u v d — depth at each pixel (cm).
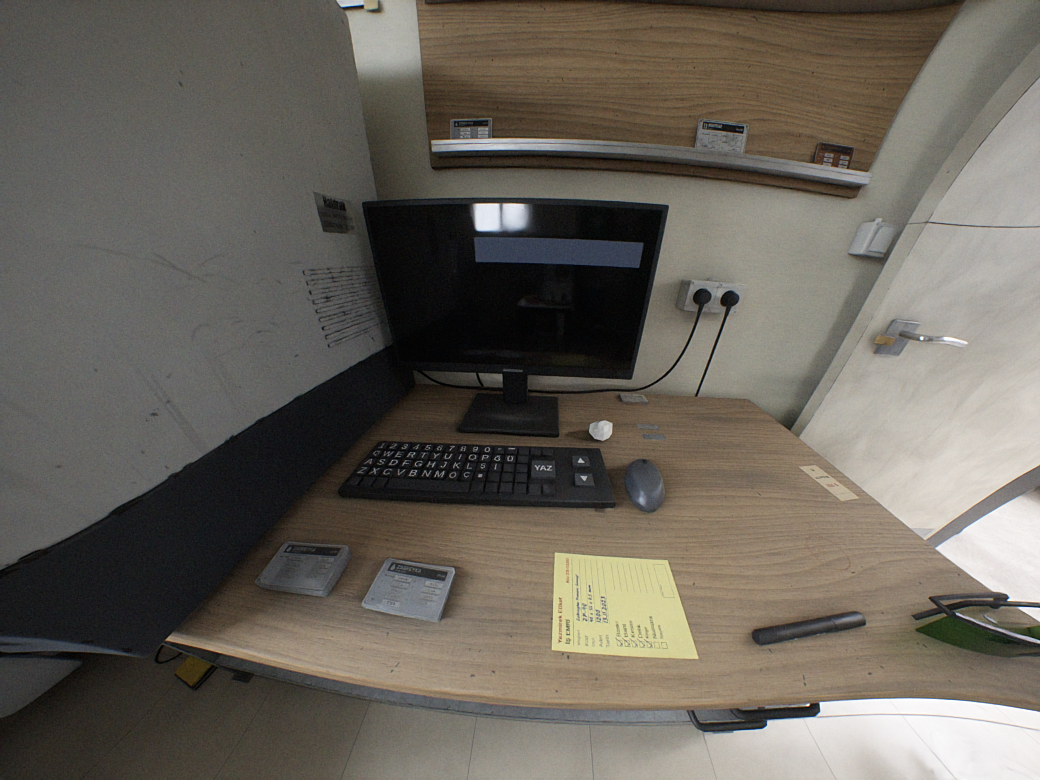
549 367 56.3
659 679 21.9
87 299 15.9
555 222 42.1
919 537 33.5
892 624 24.4
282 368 32.9
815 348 71.1
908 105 43.2
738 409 67.8
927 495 81.2
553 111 47.4
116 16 16.8
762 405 82.1
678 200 55.5
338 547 30.4
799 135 46.3
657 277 64.3
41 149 14.4
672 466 47.7
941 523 88.1
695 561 31.9
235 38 22.5
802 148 47.4
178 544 21.6
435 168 53.9
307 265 35.3
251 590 26.2
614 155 49.5
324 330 39.4
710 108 45.5
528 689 21.3
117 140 16.6
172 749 54.2
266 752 55.1
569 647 24.1
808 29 38.5
